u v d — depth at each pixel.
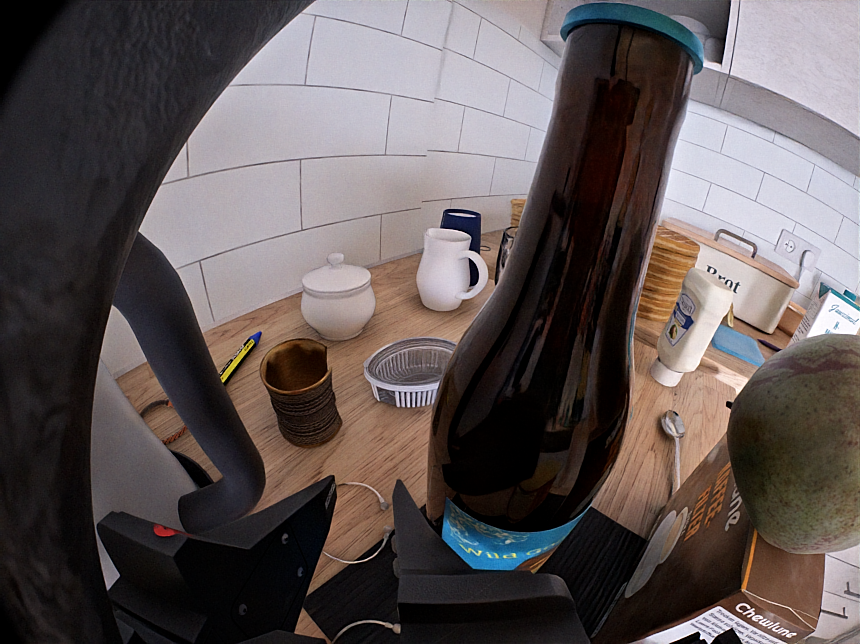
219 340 0.311
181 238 0.249
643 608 0.118
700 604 0.077
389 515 0.204
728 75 0.444
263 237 0.347
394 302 0.447
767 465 0.064
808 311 0.420
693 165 0.805
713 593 0.076
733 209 0.795
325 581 0.155
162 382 0.075
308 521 0.085
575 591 0.175
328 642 0.124
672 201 0.891
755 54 0.368
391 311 0.425
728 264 0.638
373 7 0.273
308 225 0.399
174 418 0.211
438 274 0.407
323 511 0.096
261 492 0.127
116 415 0.082
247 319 0.354
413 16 0.327
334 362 0.323
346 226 0.458
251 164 0.285
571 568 0.189
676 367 0.359
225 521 0.119
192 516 0.109
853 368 0.050
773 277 0.584
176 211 0.230
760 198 0.732
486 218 0.801
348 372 0.314
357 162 0.415
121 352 0.219
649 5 0.514
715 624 0.071
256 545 0.058
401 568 0.061
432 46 0.391
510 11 0.469
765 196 0.720
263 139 0.280
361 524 0.193
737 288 0.646
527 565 0.125
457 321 0.431
